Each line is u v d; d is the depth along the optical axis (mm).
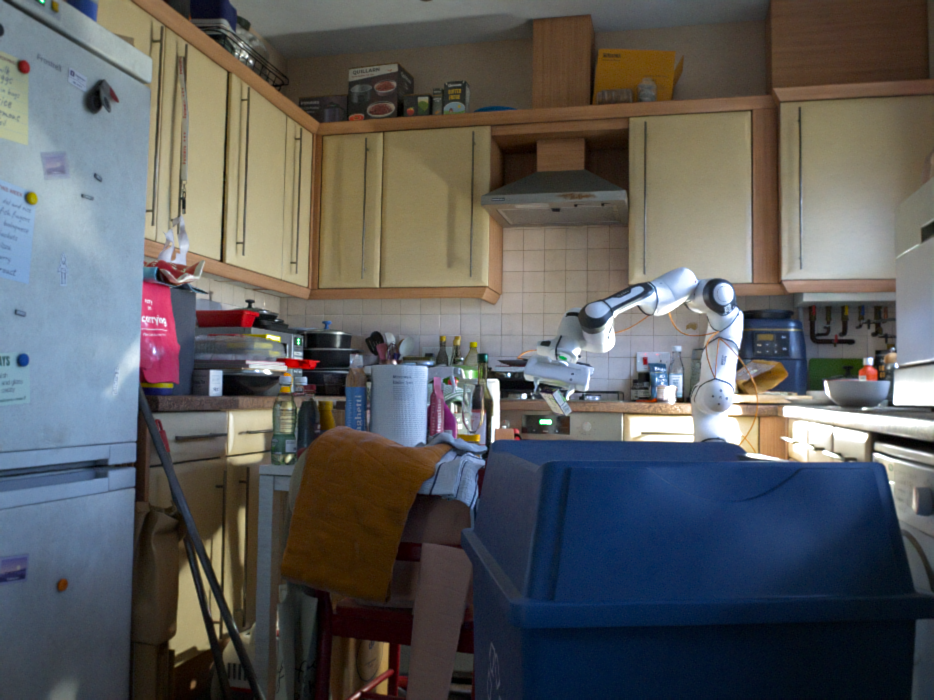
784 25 3449
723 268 3379
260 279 3367
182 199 2711
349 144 3807
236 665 2290
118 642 1962
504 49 3987
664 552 934
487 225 3633
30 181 1682
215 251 3002
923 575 1339
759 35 3703
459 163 3675
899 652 961
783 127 3279
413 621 1731
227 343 2983
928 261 1550
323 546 1710
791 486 968
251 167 3228
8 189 1624
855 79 3370
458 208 3664
